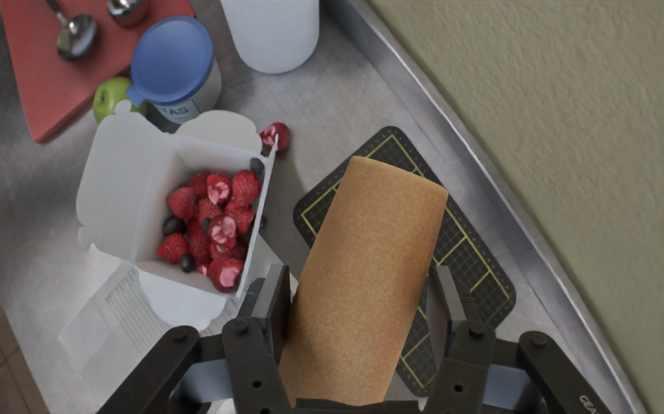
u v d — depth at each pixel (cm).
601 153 30.6
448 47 42.2
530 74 33.5
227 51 55.5
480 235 51.1
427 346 48.4
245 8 42.0
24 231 50.8
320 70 54.9
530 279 48.9
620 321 39.5
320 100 54.1
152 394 9.6
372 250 13.9
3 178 52.2
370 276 13.9
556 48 29.0
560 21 27.0
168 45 47.2
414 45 47.9
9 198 51.7
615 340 42.2
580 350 45.9
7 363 127.8
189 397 11.9
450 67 44.1
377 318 13.9
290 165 52.6
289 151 52.9
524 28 30.9
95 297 49.3
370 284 13.8
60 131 53.5
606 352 41.6
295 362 14.7
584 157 32.9
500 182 45.1
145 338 48.5
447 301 13.4
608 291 39.2
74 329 48.5
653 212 28.1
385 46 48.5
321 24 56.2
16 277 49.7
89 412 46.7
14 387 126.2
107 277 49.9
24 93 53.1
